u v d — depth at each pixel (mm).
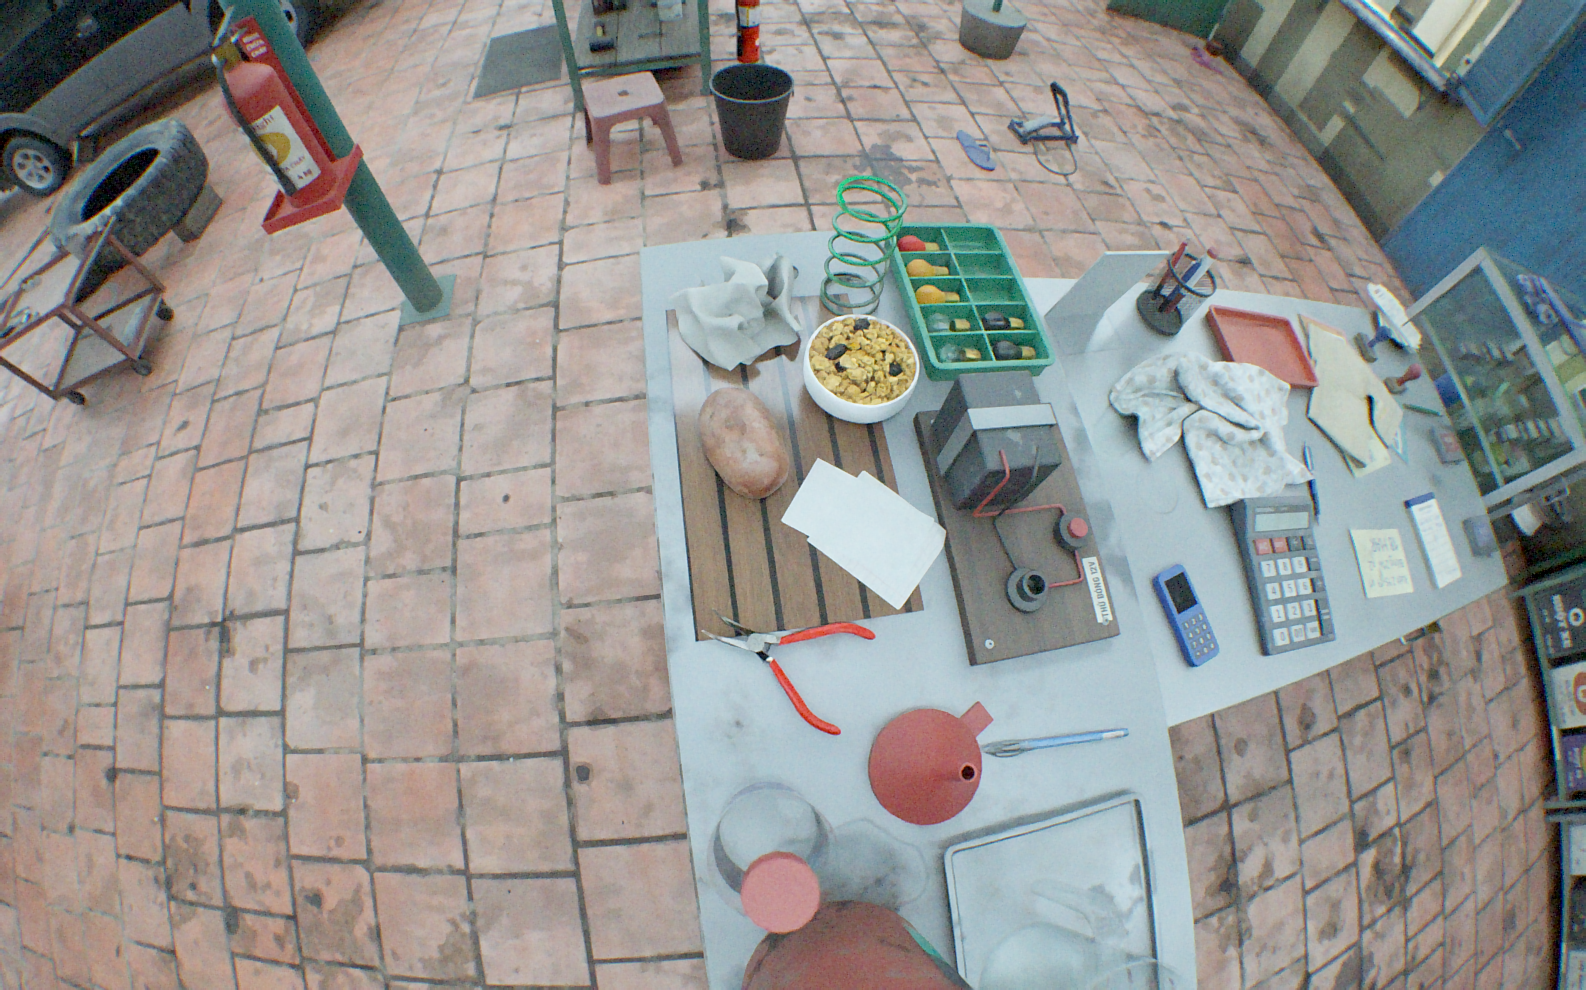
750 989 342
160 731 1209
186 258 1833
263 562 1381
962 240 629
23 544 1382
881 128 1954
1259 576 583
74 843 1056
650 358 577
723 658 484
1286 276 1821
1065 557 495
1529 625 1321
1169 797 442
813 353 516
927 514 526
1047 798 446
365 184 1177
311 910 1092
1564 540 1198
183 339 1666
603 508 1438
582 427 1511
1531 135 893
